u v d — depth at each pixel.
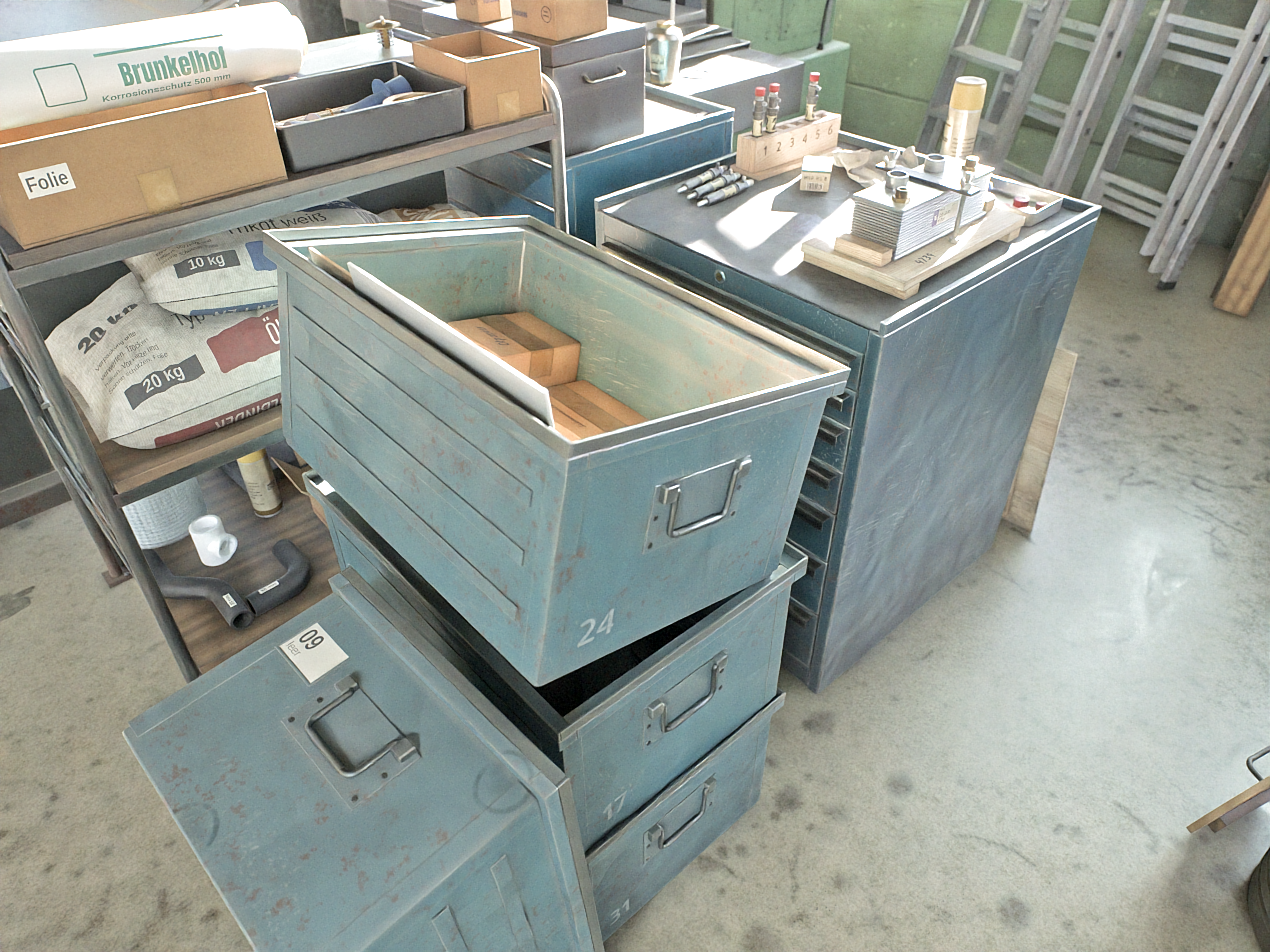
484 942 1.089
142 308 1.544
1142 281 3.576
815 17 3.828
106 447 1.560
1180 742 1.894
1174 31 3.623
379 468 1.241
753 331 1.297
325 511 1.583
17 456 2.271
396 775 1.052
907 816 1.765
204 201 1.382
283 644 1.212
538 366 1.515
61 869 1.693
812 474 1.670
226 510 2.139
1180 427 2.790
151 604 1.634
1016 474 2.322
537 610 1.025
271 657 1.198
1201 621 2.160
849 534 1.708
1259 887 1.582
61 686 2.033
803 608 1.899
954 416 1.787
